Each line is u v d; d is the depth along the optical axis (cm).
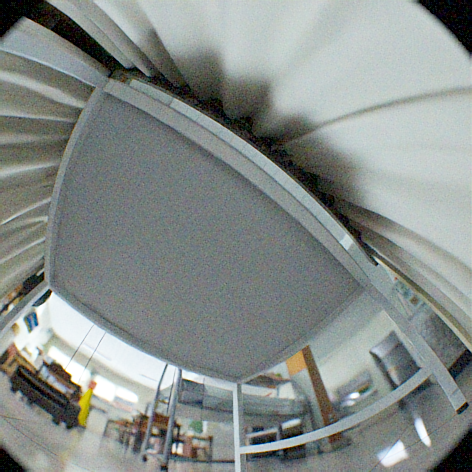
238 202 50.5
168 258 57.3
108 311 68.5
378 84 10.0
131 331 73.5
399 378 391.2
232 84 31.6
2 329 25.7
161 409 112.3
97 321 67.2
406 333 34.7
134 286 62.1
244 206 51.0
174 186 48.3
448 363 46.9
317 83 15.6
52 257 55.1
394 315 42.6
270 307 66.4
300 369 207.4
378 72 8.1
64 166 39.5
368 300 360.6
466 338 17.1
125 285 62.0
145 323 70.5
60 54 11.1
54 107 34.9
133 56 32.5
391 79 7.9
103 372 493.1
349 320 385.7
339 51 8.4
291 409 137.1
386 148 19.8
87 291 64.1
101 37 21.1
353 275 57.0
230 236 54.6
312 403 151.9
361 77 10.4
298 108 26.2
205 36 19.2
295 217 48.3
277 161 63.9
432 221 16.6
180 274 59.8
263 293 63.5
